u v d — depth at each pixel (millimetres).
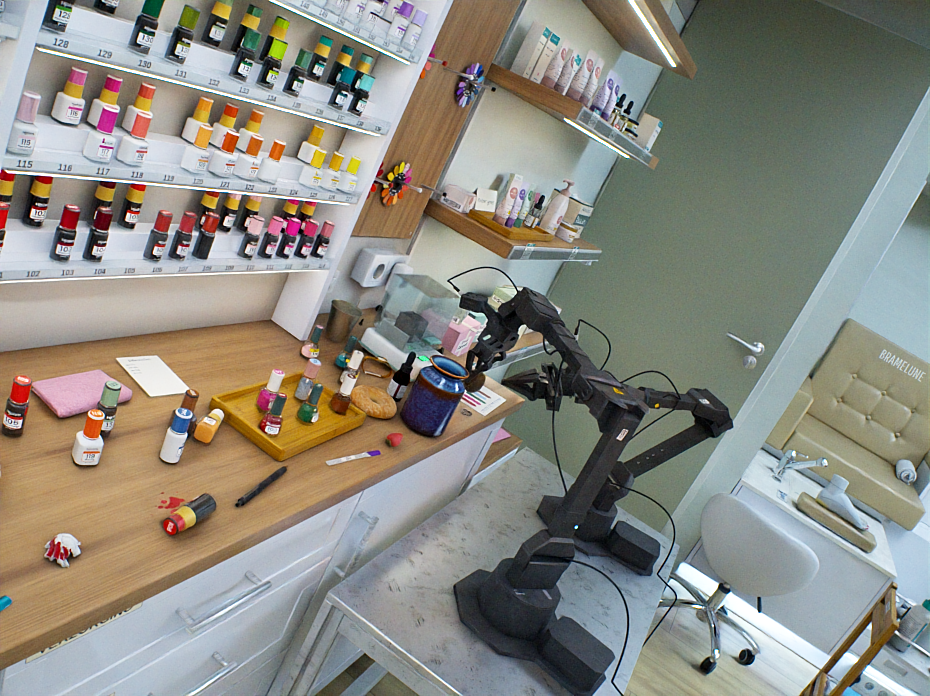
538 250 1870
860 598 2694
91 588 668
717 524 2529
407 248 1845
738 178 2705
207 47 925
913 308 3622
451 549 1355
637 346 2952
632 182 2910
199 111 988
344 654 1669
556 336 1271
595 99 1823
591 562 1538
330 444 1131
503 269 2526
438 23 1239
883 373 3621
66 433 857
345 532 1196
